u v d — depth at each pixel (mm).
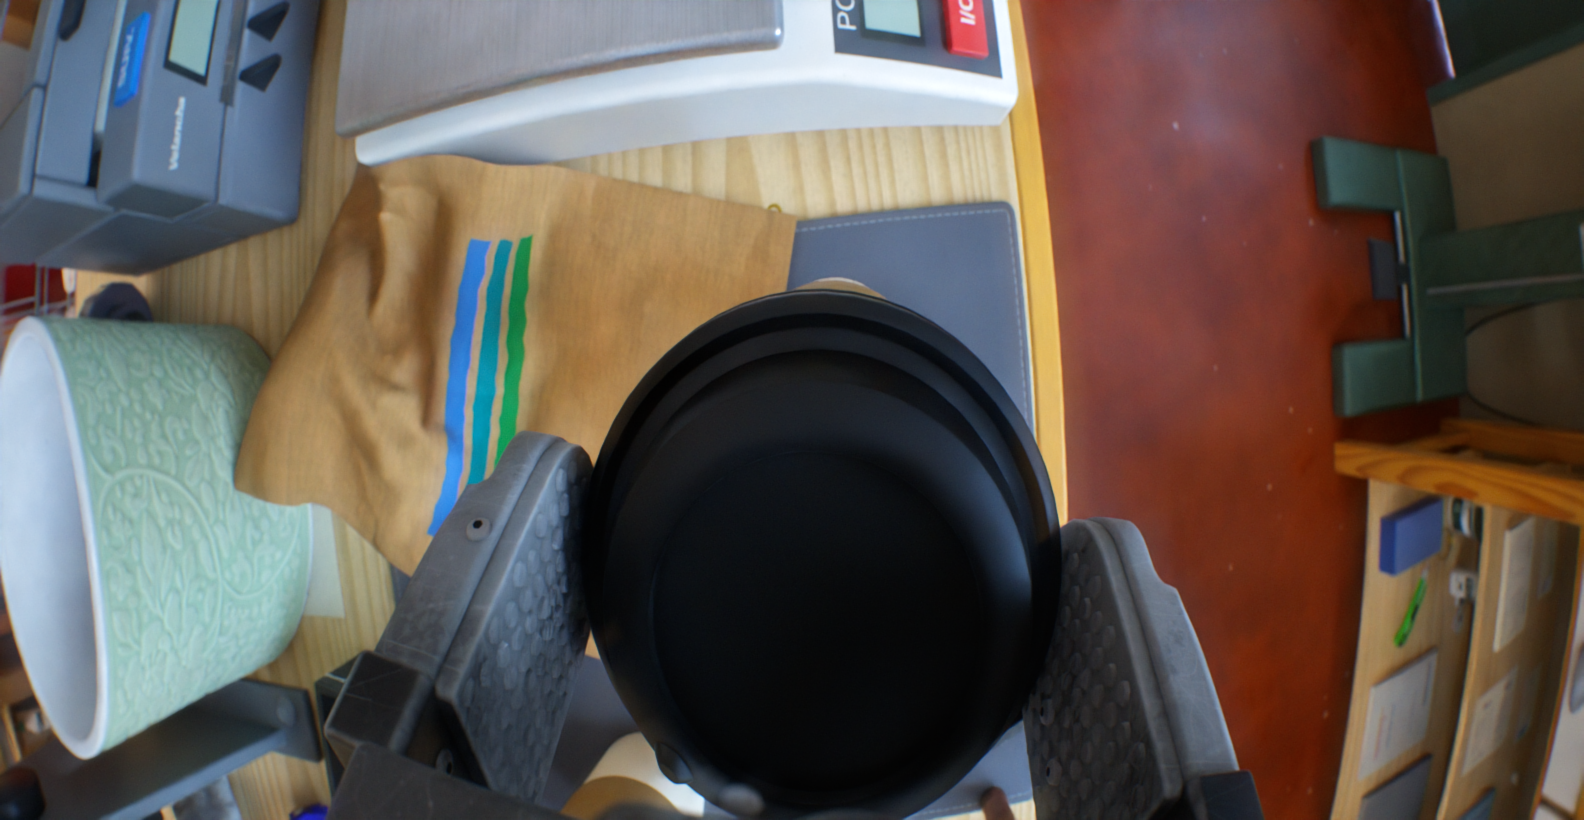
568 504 99
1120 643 80
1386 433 1130
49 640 189
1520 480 574
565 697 103
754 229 286
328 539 316
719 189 298
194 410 234
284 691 316
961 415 94
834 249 292
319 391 255
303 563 307
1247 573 1166
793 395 85
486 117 234
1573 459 624
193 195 217
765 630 95
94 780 197
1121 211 1153
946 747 94
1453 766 707
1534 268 668
